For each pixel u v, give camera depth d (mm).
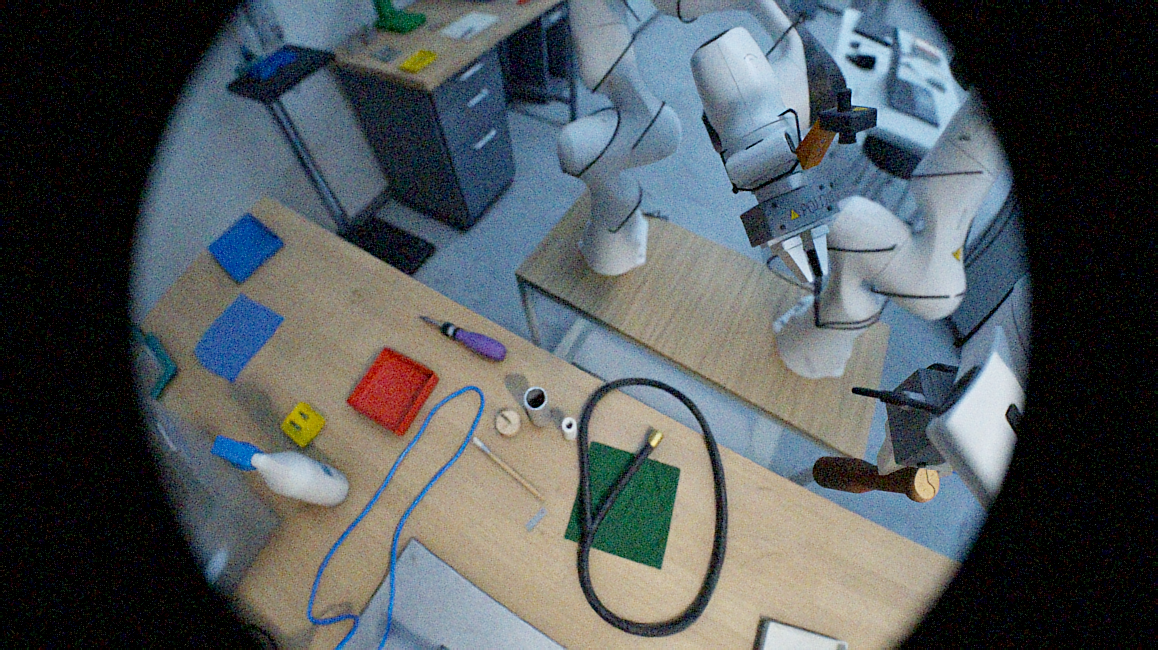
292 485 507
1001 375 153
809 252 447
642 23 3288
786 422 824
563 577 563
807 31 444
